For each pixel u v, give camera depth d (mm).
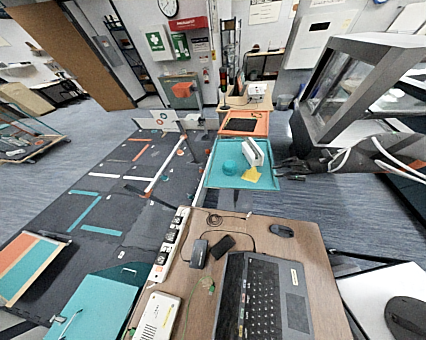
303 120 1181
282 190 1472
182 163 1912
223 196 1474
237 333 389
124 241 1228
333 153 375
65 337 582
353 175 1530
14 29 3467
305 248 537
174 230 571
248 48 4098
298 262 497
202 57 2375
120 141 2508
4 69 3398
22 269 1039
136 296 666
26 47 3685
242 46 4076
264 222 622
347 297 509
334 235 1125
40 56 3947
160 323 412
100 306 642
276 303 427
